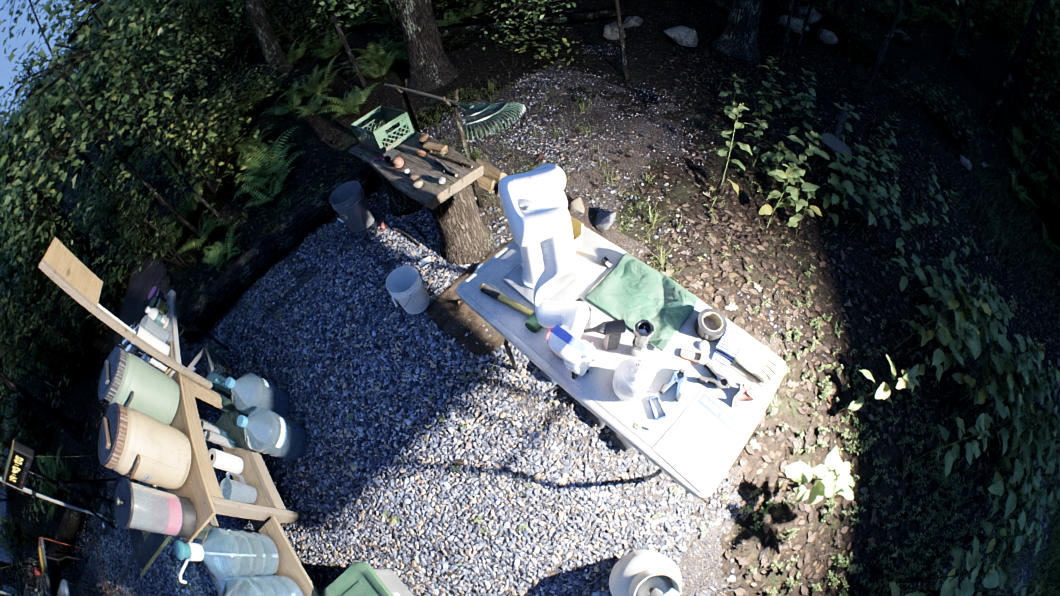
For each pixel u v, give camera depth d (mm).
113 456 701
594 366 1203
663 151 2981
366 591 1193
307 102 4251
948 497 1057
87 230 3801
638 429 1075
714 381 1103
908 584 920
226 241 3121
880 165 2817
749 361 1117
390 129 2429
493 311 1359
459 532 1591
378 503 1686
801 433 1588
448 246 2412
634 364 993
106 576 1118
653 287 1326
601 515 1578
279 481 1770
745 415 1046
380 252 2653
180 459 1061
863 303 1957
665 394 1123
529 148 3163
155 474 906
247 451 1668
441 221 2201
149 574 1279
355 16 6253
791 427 1647
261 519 1370
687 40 4324
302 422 1967
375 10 7041
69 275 699
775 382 1085
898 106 3150
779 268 2190
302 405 2039
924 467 1216
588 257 1446
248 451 1667
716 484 950
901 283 1667
